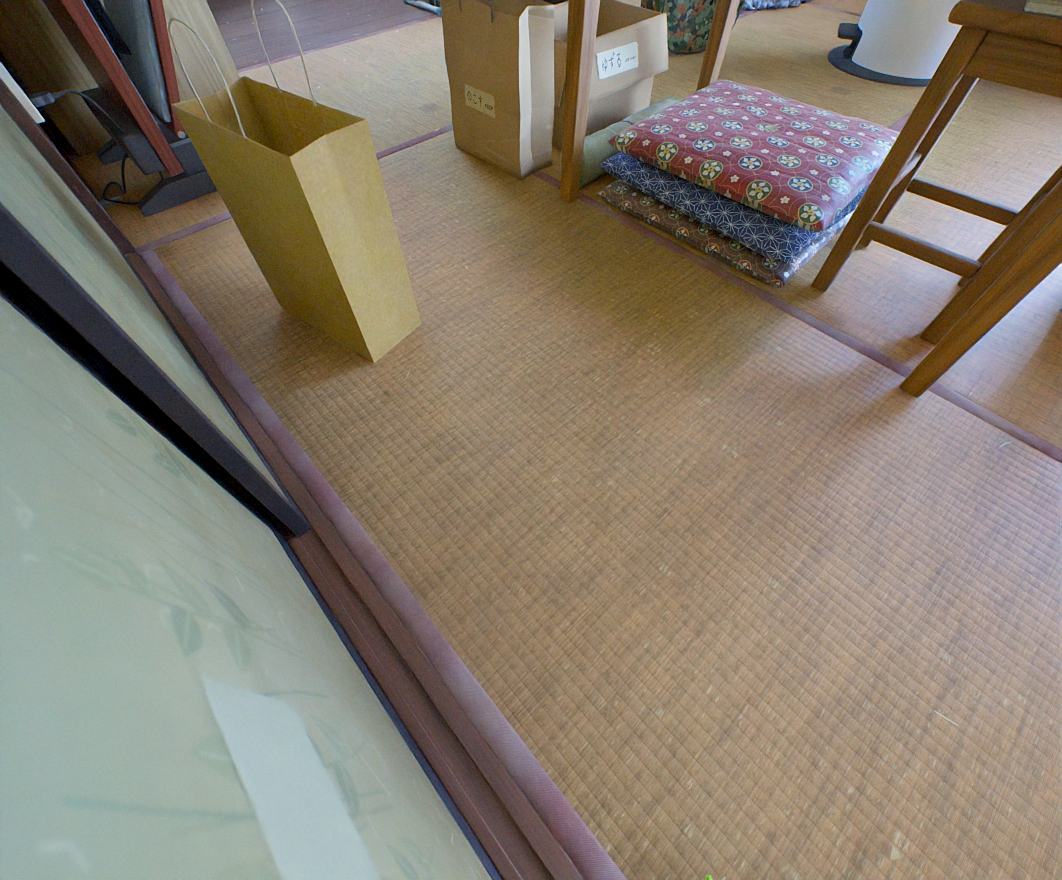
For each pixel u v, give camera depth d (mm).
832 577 603
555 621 577
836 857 450
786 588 596
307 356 835
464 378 802
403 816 318
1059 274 945
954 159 1212
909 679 536
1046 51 567
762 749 500
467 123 1192
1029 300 901
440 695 530
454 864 347
